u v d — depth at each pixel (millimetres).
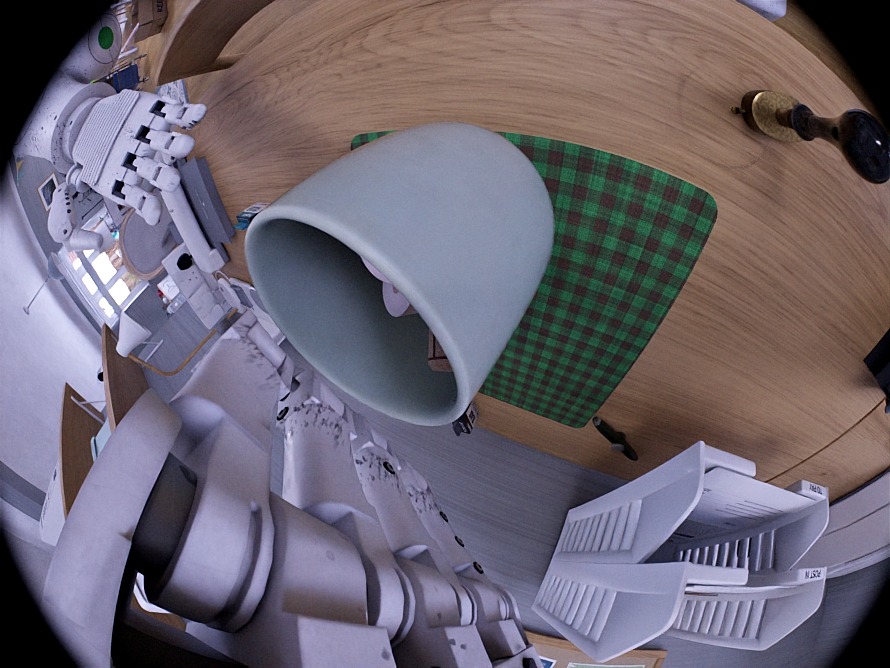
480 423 518
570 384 318
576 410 350
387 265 70
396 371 187
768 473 229
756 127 54
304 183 78
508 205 105
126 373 472
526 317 275
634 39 65
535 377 339
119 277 2247
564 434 413
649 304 196
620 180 141
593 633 142
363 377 180
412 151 90
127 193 69
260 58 132
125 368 487
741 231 112
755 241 108
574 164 149
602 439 376
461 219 87
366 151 90
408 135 101
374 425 563
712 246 134
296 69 144
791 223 78
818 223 58
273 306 140
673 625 204
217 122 213
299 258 147
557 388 335
